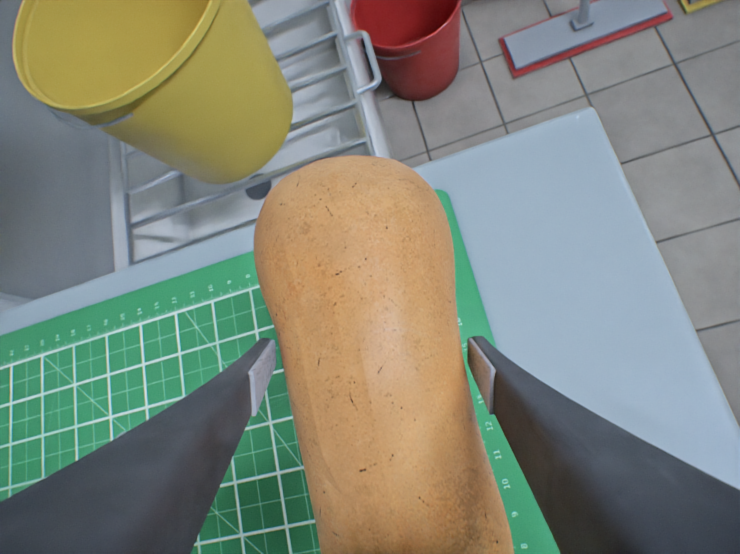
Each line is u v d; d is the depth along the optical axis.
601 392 0.222
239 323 0.283
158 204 0.966
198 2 0.705
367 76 0.927
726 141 1.078
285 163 1.021
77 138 0.804
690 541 0.054
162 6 0.706
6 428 0.313
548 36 1.244
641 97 1.157
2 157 0.652
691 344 0.216
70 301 0.327
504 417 0.105
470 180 0.266
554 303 0.237
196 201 0.769
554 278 0.240
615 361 0.223
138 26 0.711
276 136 0.720
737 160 1.062
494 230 0.255
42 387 0.313
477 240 0.256
